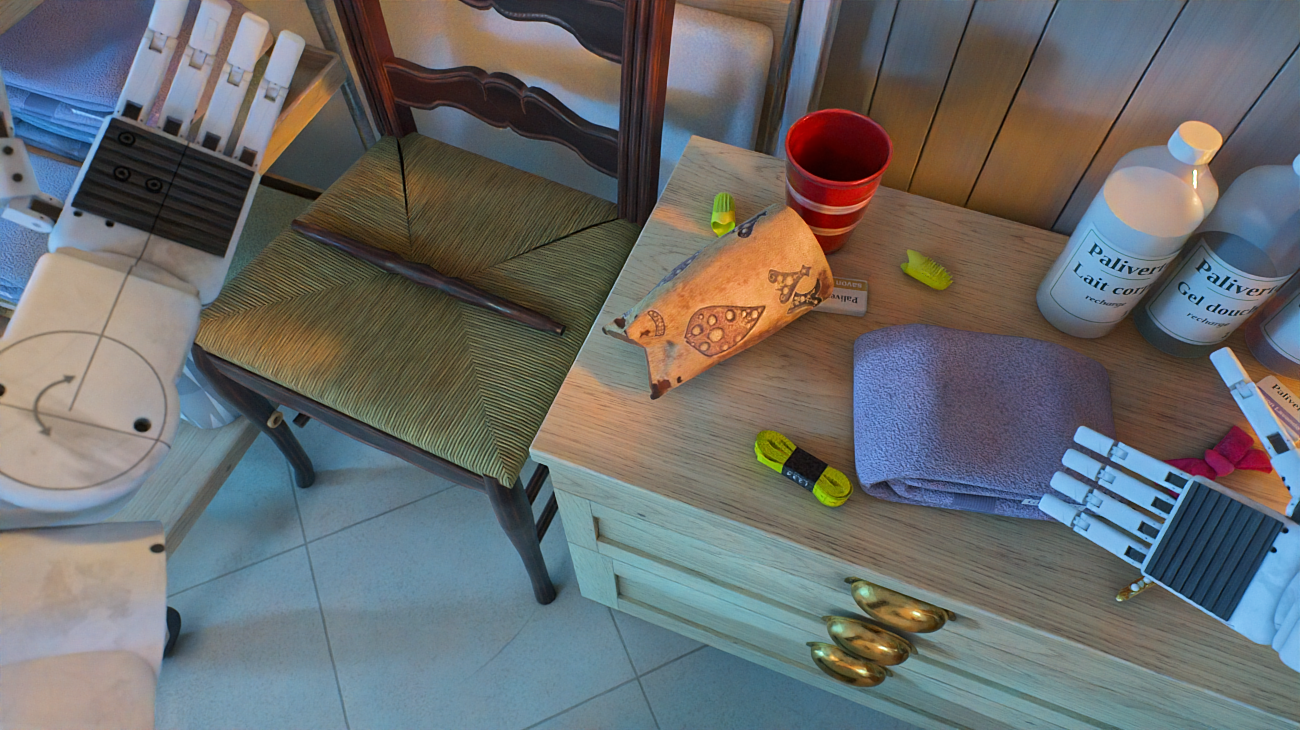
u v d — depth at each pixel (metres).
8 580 0.345
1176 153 0.671
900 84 1.350
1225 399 0.801
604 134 1.019
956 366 0.760
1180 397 0.802
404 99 1.128
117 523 0.393
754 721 1.201
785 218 0.776
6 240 0.889
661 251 0.894
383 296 1.035
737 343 0.773
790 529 0.728
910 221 0.919
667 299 0.745
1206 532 0.557
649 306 0.745
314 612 1.279
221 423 1.248
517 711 1.206
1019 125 1.331
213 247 0.455
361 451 1.425
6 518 0.372
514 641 1.258
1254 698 0.657
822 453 0.768
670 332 0.750
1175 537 0.573
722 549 0.853
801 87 1.218
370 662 1.240
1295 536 0.521
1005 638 0.771
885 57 1.321
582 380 0.808
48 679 0.344
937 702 1.032
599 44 0.923
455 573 1.313
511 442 0.926
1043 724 0.928
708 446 0.771
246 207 0.479
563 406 0.792
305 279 1.045
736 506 0.740
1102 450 0.634
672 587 1.020
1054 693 0.861
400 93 1.121
